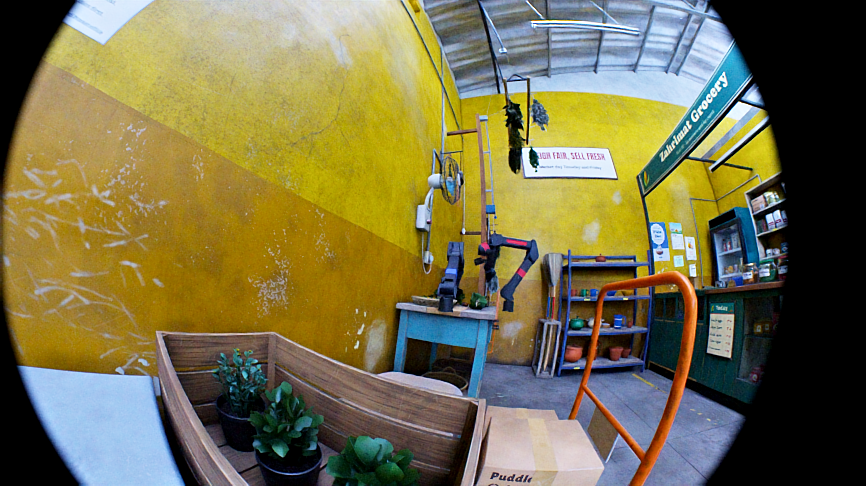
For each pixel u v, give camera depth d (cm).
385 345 106.0
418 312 109.6
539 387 145.9
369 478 12.2
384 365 105.1
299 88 55.0
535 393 135.5
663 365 80.9
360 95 83.8
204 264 35.6
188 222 32.2
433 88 189.6
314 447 20.7
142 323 21.3
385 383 32.1
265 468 15.7
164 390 16.7
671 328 85.0
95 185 12.9
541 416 48.9
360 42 79.9
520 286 240.0
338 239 76.0
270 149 49.7
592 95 221.9
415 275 140.5
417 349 148.0
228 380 26.4
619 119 193.7
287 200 56.3
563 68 245.5
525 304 231.5
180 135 27.8
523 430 33.5
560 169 239.1
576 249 213.2
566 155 236.9
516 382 165.6
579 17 143.8
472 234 271.2
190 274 32.5
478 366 87.6
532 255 105.3
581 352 163.2
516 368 205.9
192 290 32.6
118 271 18.0
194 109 29.1
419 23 165.2
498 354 230.6
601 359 152.2
